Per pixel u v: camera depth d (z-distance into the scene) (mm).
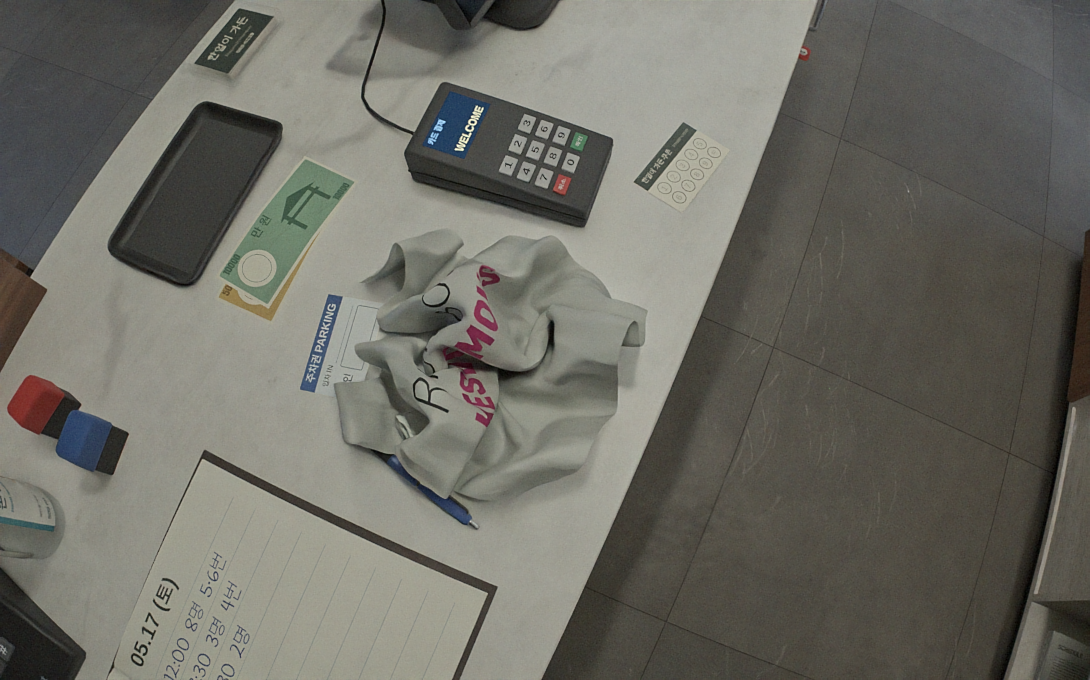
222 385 566
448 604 501
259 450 548
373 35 697
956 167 1723
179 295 595
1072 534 1214
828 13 1909
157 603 492
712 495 1436
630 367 572
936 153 1737
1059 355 1537
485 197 616
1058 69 1873
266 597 498
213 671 475
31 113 1818
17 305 564
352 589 503
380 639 490
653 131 651
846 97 1795
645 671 1314
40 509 487
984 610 1334
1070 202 1695
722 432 1482
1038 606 1236
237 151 644
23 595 488
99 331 584
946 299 1588
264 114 663
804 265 1617
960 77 1838
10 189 1720
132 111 1799
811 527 1410
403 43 692
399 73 678
